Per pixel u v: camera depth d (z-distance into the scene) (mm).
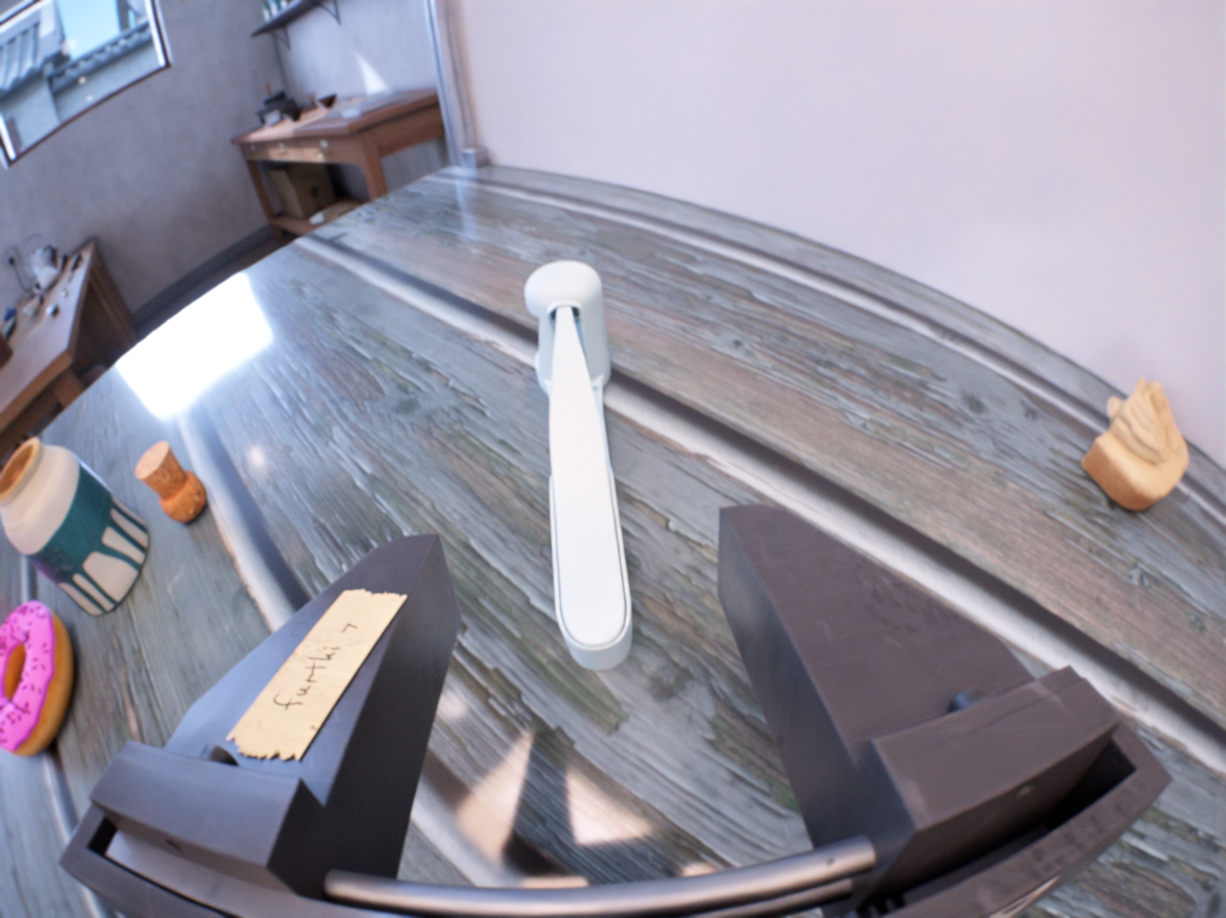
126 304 2129
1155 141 158
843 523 228
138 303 2201
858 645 68
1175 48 100
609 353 320
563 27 419
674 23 354
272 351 358
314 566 225
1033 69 198
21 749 113
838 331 329
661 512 239
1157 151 161
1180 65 106
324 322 378
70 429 326
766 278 378
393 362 330
